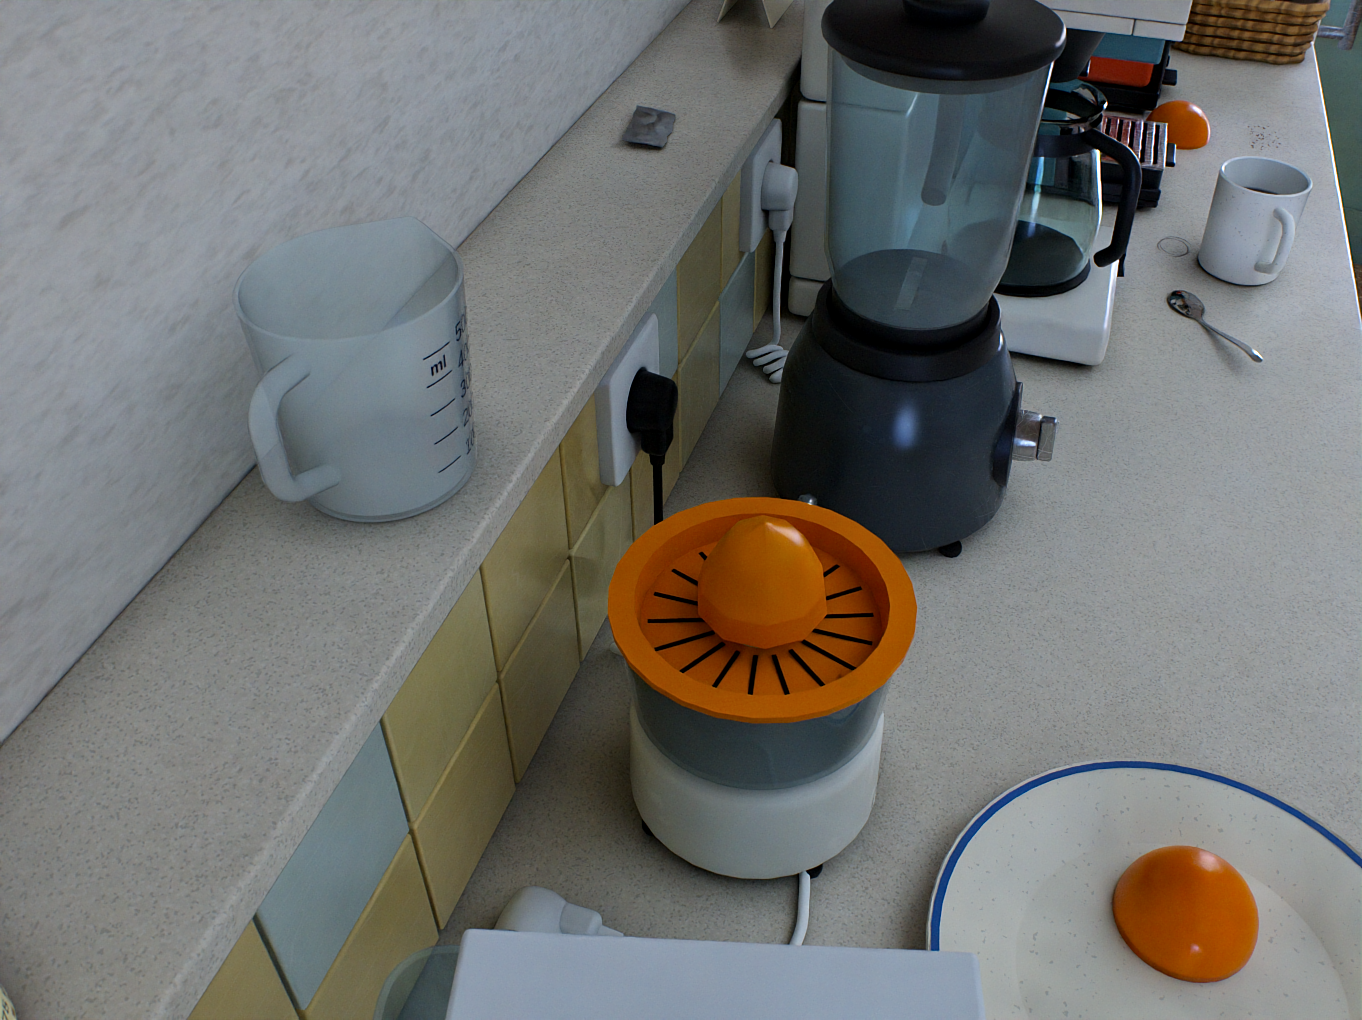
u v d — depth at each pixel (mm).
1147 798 696
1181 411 1000
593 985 382
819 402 825
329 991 537
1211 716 763
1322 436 974
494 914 666
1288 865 665
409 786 576
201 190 530
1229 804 689
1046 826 685
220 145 536
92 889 430
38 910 423
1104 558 871
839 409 815
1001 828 679
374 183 664
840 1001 377
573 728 761
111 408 504
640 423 748
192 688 500
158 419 534
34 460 469
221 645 517
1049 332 1026
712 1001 377
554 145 877
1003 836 677
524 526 650
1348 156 2756
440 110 716
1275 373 1040
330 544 564
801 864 665
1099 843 683
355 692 498
